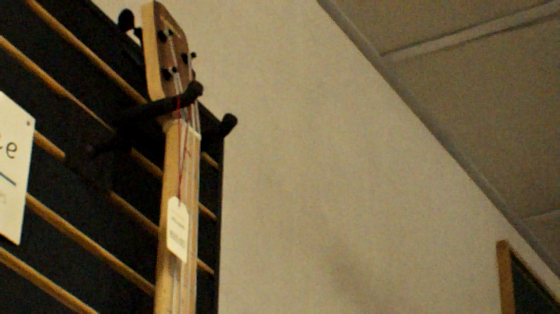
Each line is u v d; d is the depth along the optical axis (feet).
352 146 7.681
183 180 4.995
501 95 8.497
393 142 8.217
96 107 5.455
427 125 8.739
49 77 5.236
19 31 5.145
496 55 8.176
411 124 8.550
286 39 7.304
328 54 7.730
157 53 5.214
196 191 5.057
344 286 7.121
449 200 8.773
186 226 4.825
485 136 8.856
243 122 6.637
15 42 5.105
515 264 9.405
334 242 7.157
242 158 6.532
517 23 7.915
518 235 9.780
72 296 4.999
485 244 9.137
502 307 9.080
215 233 5.998
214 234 5.988
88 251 5.155
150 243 5.533
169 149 5.035
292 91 7.200
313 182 7.129
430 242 8.306
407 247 7.979
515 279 9.323
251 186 6.536
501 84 8.406
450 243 8.589
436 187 8.635
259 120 6.788
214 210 6.043
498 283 9.155
